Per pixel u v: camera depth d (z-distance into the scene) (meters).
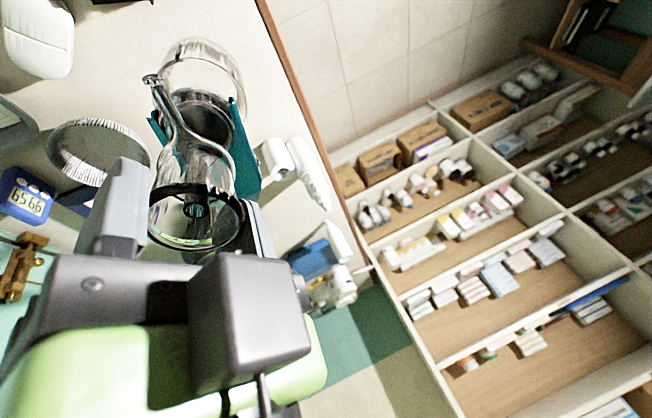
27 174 0.345
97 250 0.077
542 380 1.076
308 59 1.235
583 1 1.353
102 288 0.068
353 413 1.190
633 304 1.041
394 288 1.421
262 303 0.078
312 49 1.208
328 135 1.637
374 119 1.687
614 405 0.874
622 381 0.847
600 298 1.119
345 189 1.582
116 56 0.296
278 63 0.370
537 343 1.093
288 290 0.090
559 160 1.387
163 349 0.069
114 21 0.274
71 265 0.066
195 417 0.066
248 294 0.076
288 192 0.586
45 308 0.058
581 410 0.821
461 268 1.133
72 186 0.387
